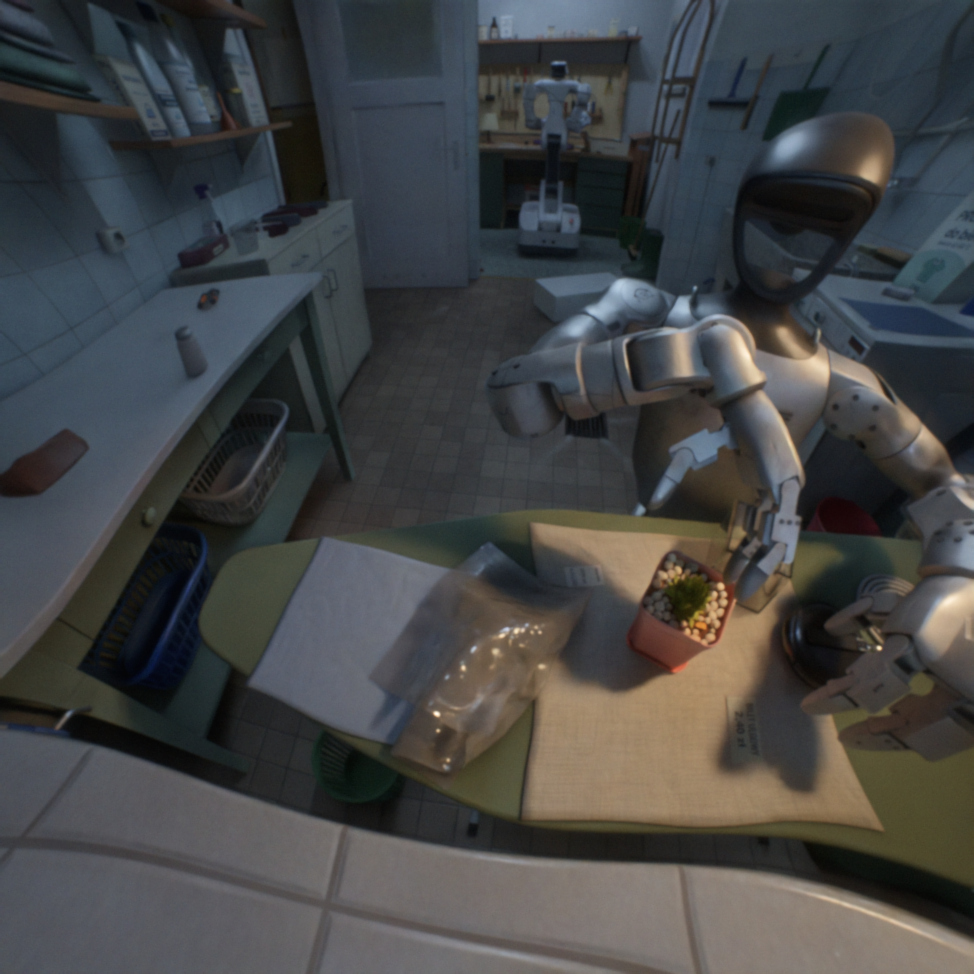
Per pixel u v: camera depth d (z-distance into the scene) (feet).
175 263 4.500
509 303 9.672
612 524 1.774
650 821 1.041
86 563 1.823
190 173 4.384
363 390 7.475
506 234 13.436
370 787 3.512
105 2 3.515
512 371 1.318
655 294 1.521
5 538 1.890
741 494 1.686
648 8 9.948
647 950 0.451
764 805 1.035
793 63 6.407
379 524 5.547
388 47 6.514
